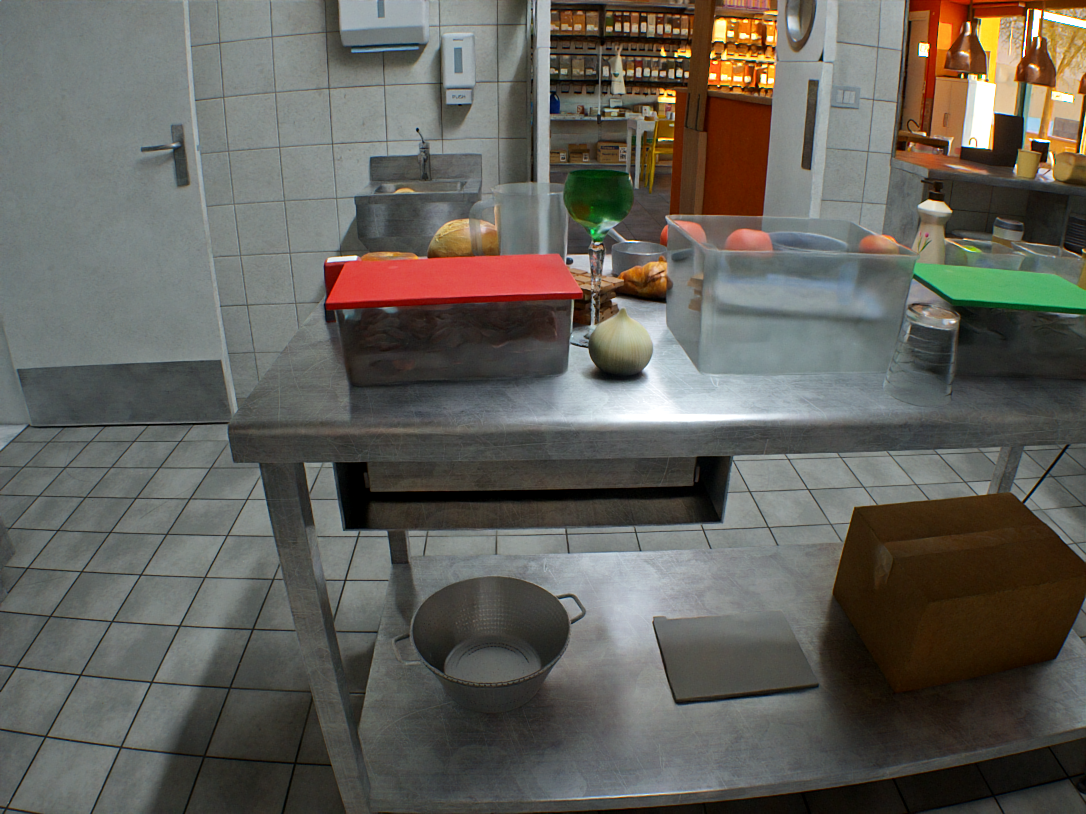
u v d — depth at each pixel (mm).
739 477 2373
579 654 1338
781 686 1240
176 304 2480
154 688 1497
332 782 1313
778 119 2555
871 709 1186
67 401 2610
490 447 739
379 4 2182
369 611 1780
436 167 2543
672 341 936
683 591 1502
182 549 1981
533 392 791
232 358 2841
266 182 2545
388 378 811
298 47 2341
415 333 802
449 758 1117
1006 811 1184
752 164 3659
